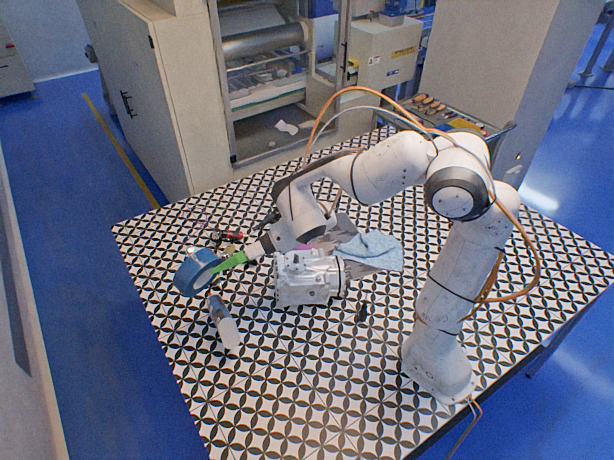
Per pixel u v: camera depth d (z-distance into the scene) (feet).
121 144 12.335
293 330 4.075
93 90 15.407
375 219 5.355
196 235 5.151
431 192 2.257
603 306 7.636
